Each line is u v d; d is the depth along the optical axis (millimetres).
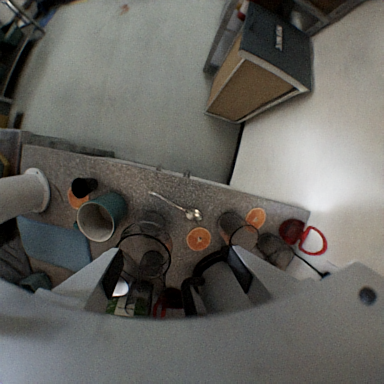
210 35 979
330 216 348
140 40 913
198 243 362
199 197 342
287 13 492
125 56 936
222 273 309
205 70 1044
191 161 1212
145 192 323
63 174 285
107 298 59
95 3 651
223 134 1202
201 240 361
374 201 208
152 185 323
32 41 595
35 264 313
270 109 787
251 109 854
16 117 822
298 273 406
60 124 972
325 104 386
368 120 219
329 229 341
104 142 1081
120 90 1008
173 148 1173
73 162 285
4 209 149
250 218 368
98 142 1072
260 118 901
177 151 1182
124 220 329
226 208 357
